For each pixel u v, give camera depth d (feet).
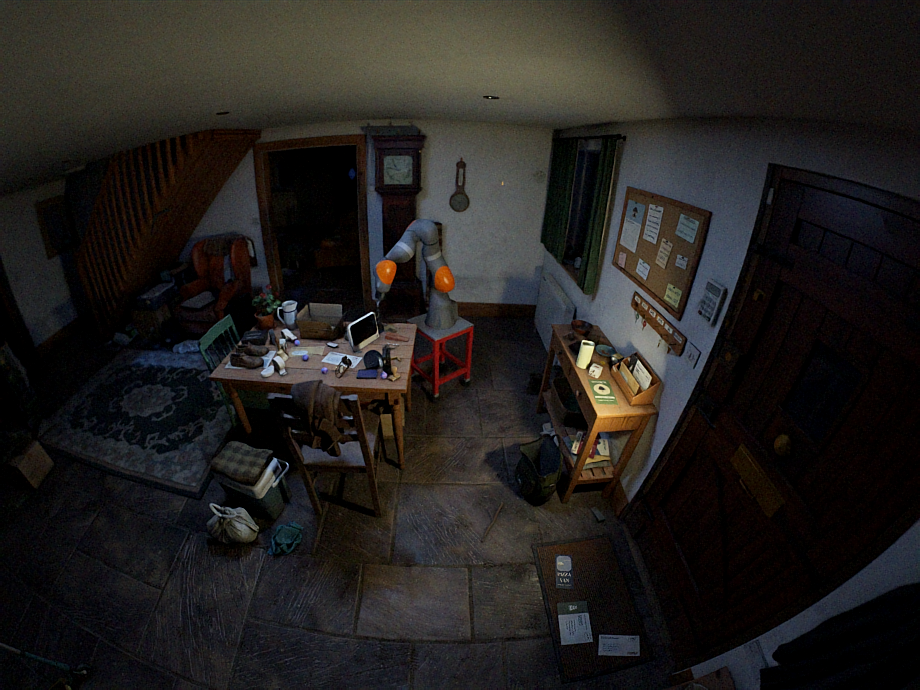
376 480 6.043
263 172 10.506
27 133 1.794
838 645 1.166
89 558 3.544
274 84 3.676
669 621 3.982
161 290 10.280
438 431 8.217
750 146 3.026
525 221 11.977
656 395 5.359
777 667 1.643
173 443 6.660
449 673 3.604
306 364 6.158
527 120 8.653
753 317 3.371
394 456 7.428
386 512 6.138
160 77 2.158
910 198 1.240
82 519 4.145
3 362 4.761
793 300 2.804
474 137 10.462
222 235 11.205
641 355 5.931
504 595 4.798
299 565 4.898
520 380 10.209
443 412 8.829
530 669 3.659
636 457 5.801
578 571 5.136
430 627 4.254
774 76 1.603
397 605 4.533
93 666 1.959
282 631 3.795
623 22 1.639
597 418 5.269
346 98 5.535
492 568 5.248
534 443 6.772
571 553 5.462
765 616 2.270
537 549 5.566
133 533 4.419
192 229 11.002
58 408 6.488
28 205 6.933
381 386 5.773
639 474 5.617
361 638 3.965
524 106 6.182
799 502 2.362
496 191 11.413
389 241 11.459
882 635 0.794
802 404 9.172
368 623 4.196
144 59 1.601
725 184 3.592
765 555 2.661
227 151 8.723
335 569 4.959
